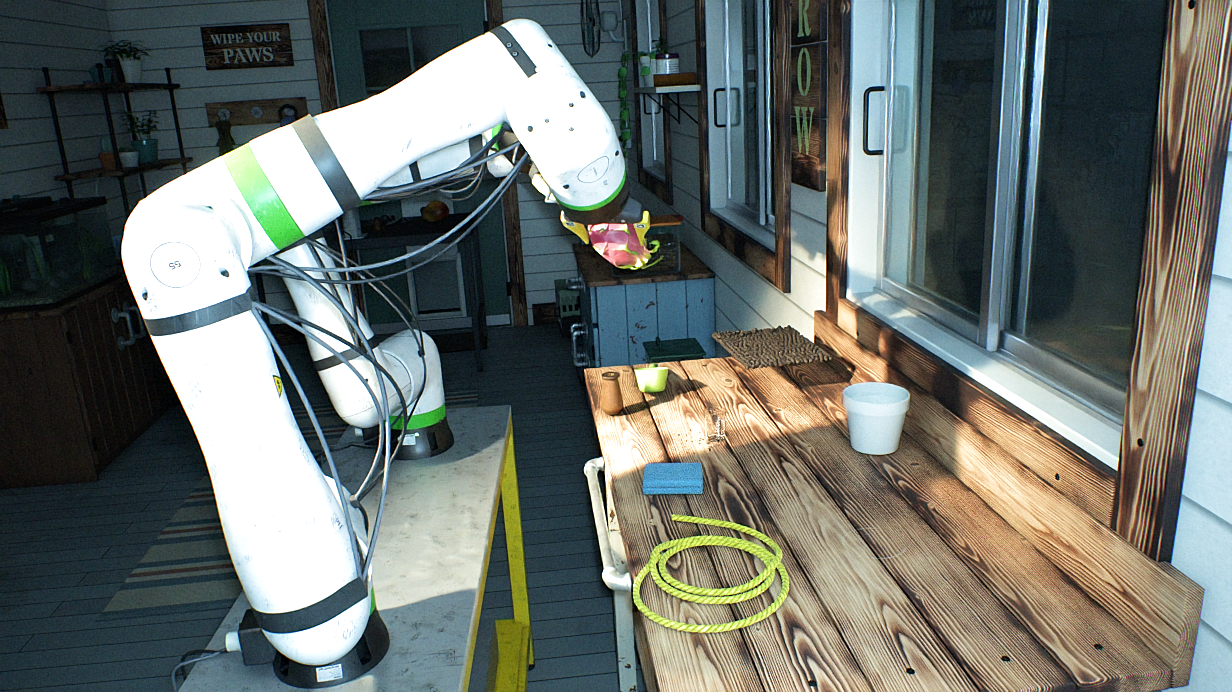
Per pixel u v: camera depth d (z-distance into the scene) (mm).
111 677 2334
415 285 5550
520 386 4495
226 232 842
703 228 3140
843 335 1764
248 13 4985
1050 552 1078
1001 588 1025
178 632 2527
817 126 1841
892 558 1103
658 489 1310
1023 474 1128
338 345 1596
